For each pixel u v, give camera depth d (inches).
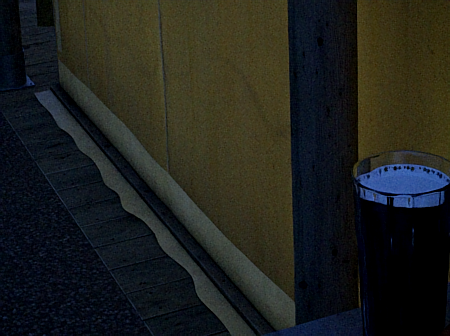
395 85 78.82
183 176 124.07
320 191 74.16
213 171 115.04
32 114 162.45
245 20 101.87
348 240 75.55
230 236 112.96
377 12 79.75
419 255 34.26
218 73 109.98
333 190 74.09
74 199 134.97
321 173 73.82
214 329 106.45
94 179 139.98
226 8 105.76
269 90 99.09
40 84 174.40
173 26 120.38
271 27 96.87
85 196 135.57
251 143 104.48
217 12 108.06
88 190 137.12
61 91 168.25
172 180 127.64
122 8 137.08
